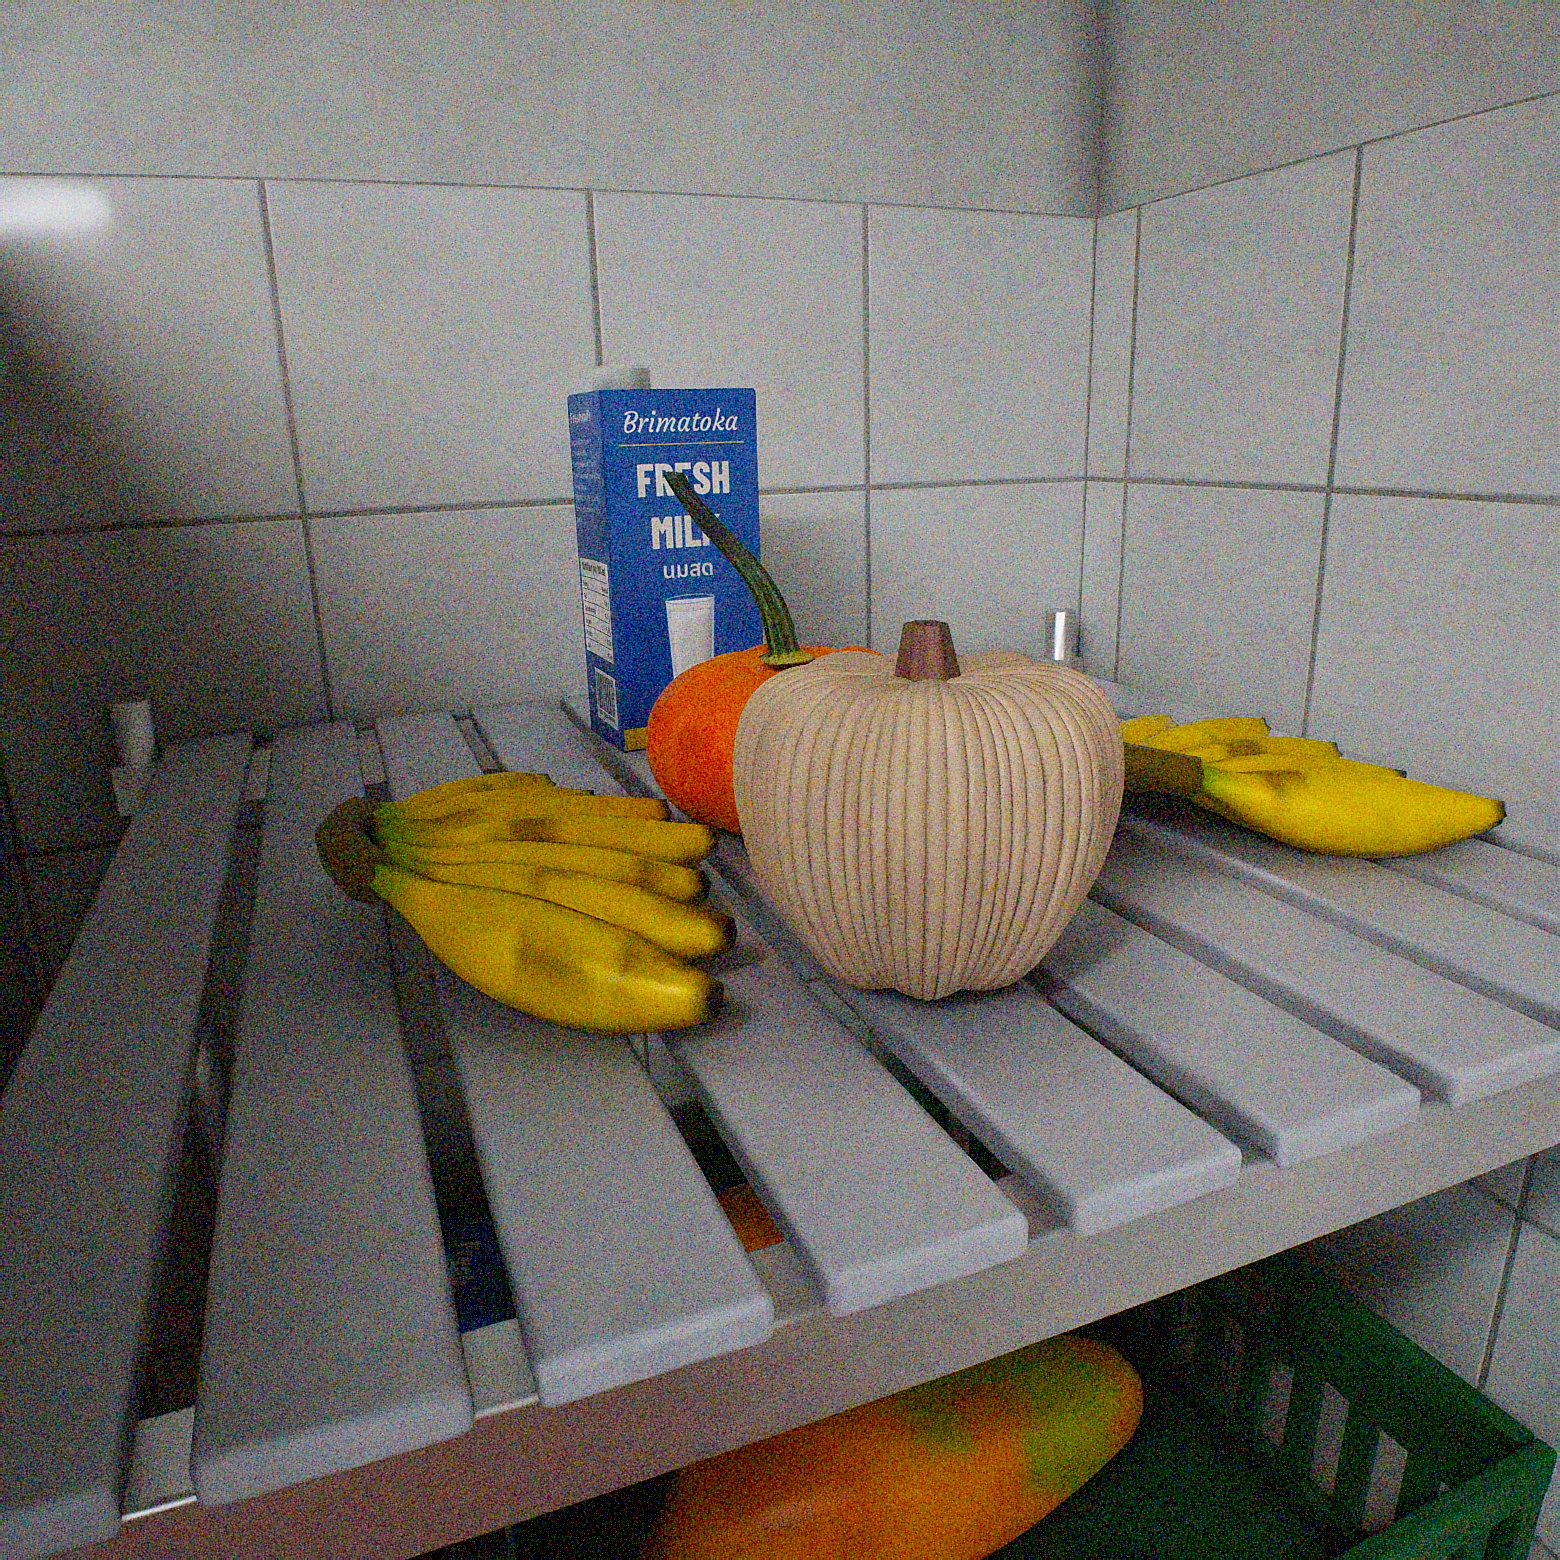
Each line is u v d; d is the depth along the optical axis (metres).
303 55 0.652
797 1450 0.505
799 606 0.862
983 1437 0.518
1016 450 0.896
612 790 0.572
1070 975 0.365
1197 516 0.815
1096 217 0.869
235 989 0.779
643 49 0.719
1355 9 0.634
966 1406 0.527
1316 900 0.419
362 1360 0.216
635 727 0.637
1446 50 0.587
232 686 0.728
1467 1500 0.509
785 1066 0.317
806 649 0.519
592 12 0.703
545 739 0.675
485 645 0.782
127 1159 0.280
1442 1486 0.712
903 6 0.773
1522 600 0.595
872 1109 0.296
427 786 0.588
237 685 0.729
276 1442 0.199
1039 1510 0.531
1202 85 0.750
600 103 0.719
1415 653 0.661
